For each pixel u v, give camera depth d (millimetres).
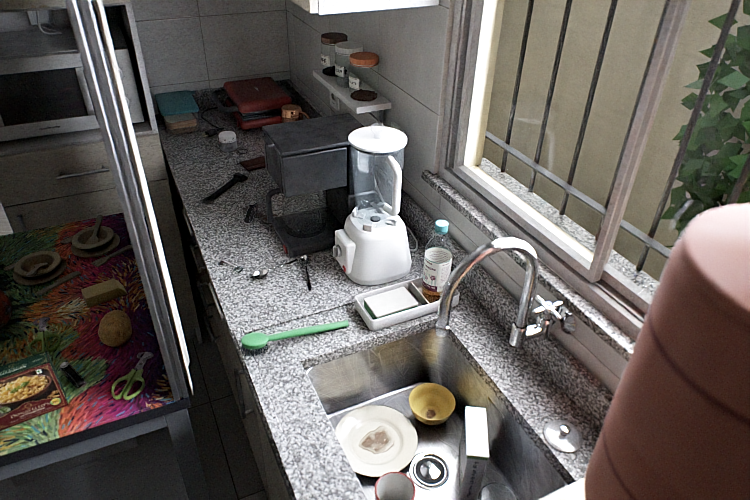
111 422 1158
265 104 2156
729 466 496
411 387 1413
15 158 1762
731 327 456
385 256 1396
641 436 576
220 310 1486
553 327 1106
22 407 1131
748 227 523
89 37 785
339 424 1293
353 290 1408
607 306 1042
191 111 2123
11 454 1095
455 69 1326
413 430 1284
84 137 1857
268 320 1302
